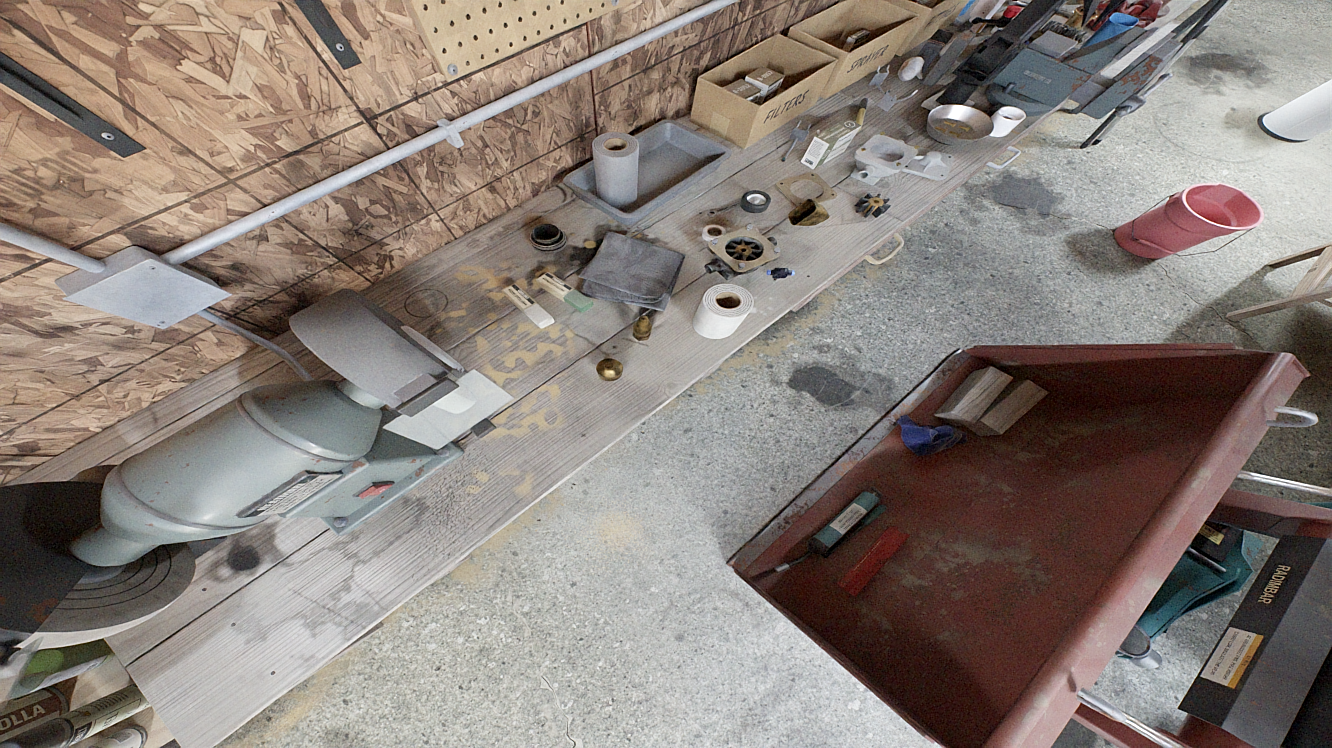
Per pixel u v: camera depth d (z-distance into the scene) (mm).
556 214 851
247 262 597
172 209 489
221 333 664
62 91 367
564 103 727
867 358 1578
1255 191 1944
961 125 957
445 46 513
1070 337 1628
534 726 1135
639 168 899
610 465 1407
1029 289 1711
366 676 1171
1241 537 1234
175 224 503
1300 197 1934
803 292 790
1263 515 1010
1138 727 756
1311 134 2027
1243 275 1757
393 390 384
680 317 764
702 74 856
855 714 1157
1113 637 747
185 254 515
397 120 570
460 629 1218
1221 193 1639
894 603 1210
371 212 659
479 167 722
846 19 1033
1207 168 1996
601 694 1164
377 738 1119
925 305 1672
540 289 782
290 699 1148
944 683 938
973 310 1667
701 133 949
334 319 382
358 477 508
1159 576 789
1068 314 1668
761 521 1347
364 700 1150
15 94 352
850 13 1022
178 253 511
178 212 495
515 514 629
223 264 578
